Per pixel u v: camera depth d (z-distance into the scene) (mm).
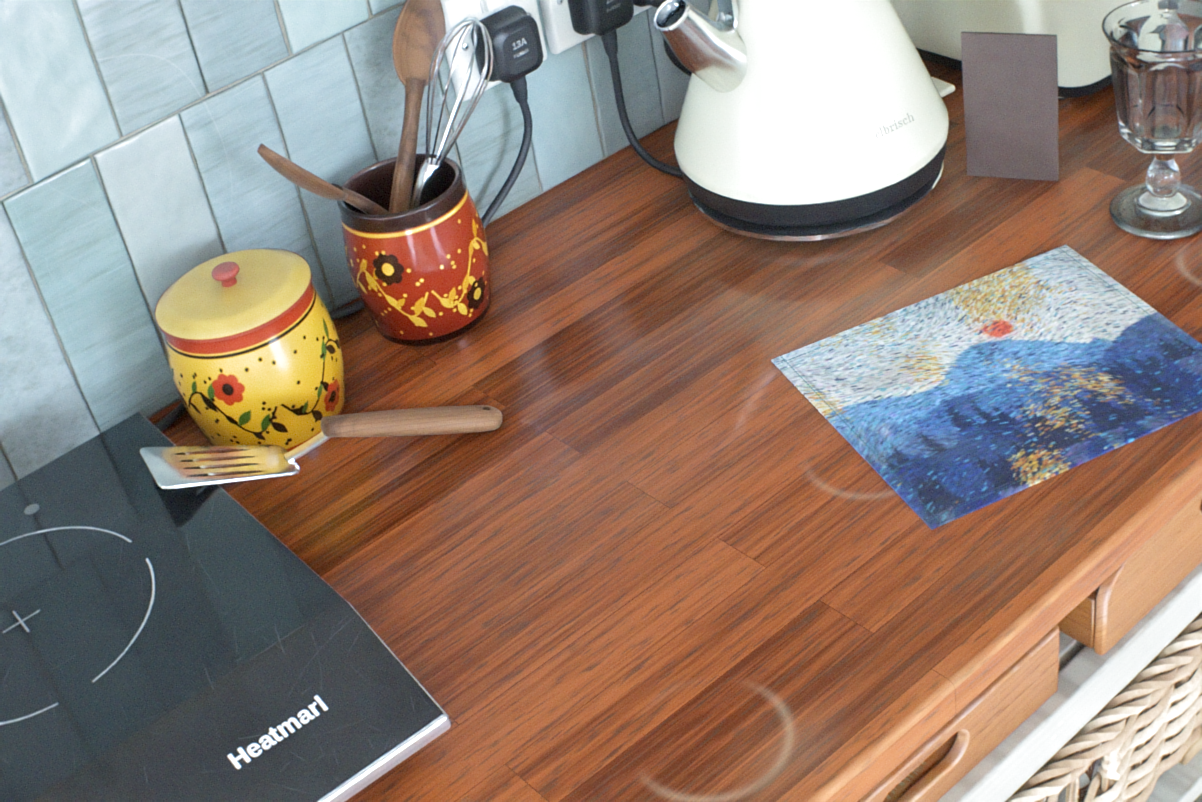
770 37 1118
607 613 910
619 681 867
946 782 927
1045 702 977
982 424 987
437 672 894
